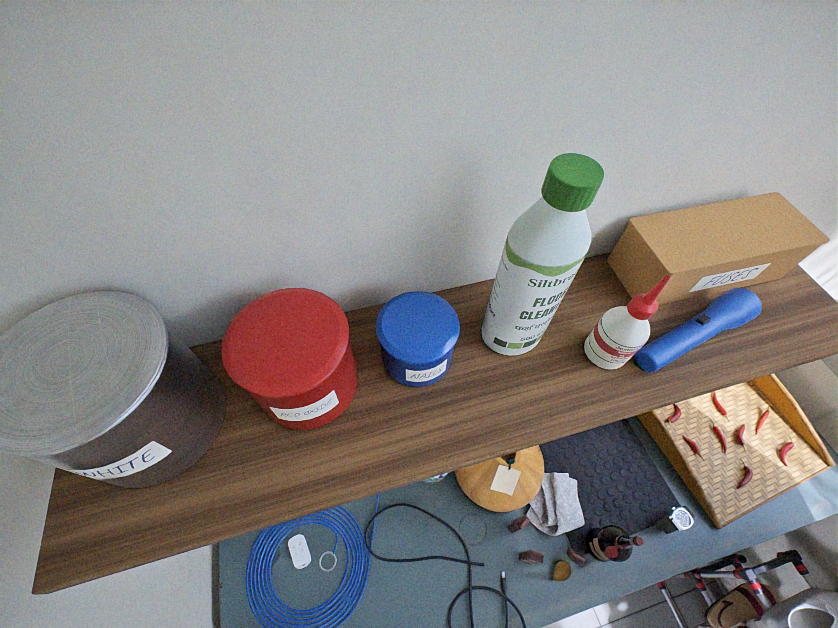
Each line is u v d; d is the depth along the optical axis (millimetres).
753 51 331
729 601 1196
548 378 423
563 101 319
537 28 268
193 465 370
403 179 337
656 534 852
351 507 871
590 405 407
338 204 340
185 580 722
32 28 199
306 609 772
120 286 346
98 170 263
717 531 857
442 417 398
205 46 225
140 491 357
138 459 310
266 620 760
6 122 228
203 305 393
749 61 338
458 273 469
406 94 279
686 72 330
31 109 226
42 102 225
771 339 454
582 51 290
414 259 426
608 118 346
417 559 815
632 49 299
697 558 829
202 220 315
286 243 359
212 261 352
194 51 225
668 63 318
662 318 467
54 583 319
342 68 254
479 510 872
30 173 253
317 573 804
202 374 359
